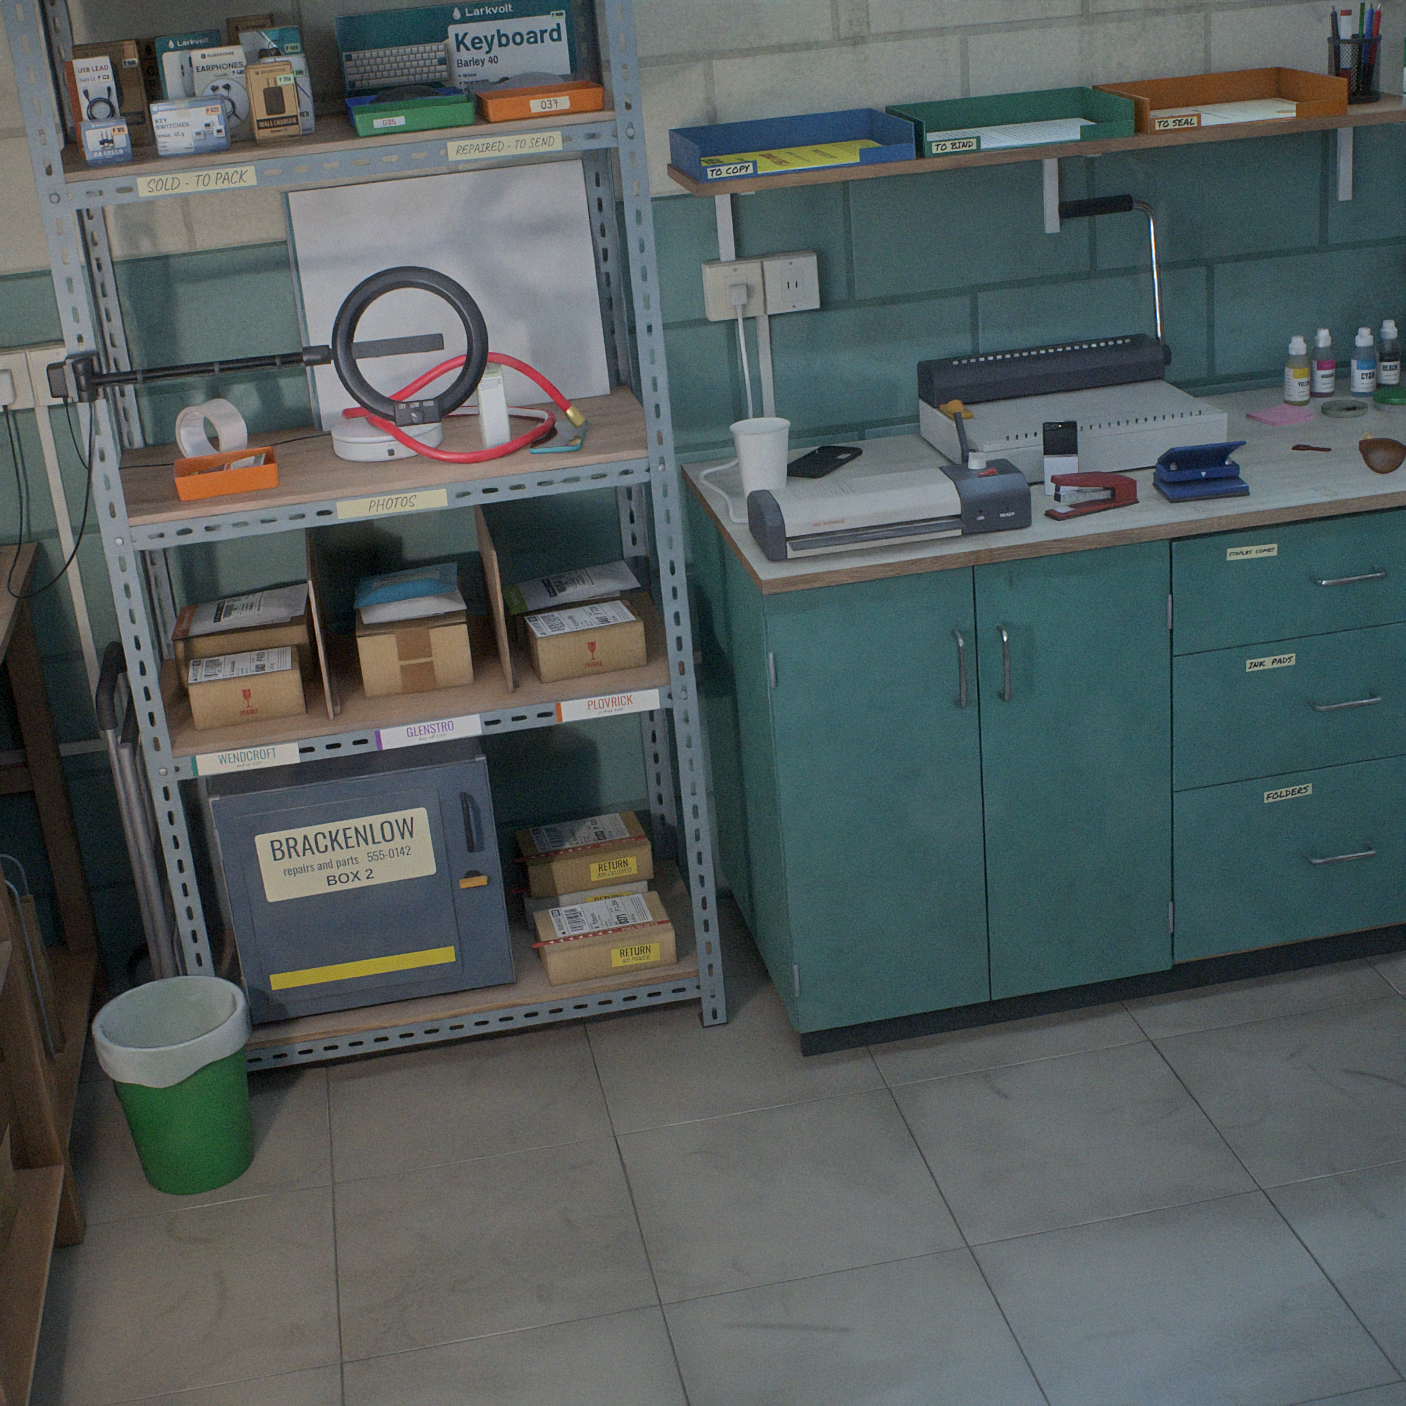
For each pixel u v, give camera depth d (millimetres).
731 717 3347
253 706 3103
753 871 3356
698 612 3530
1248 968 3341
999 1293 2687
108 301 3195
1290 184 3487
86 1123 3240
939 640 2983
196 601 3397
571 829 3544
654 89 3249
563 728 3587
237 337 3264
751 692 3125
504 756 3585
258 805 3120
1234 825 3177
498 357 3034
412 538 3426
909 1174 2943
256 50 2944
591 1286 2770
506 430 3053
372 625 3156
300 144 2800
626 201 2881
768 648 2944
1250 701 3108
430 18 3051
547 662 3147
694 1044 3310
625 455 3011
